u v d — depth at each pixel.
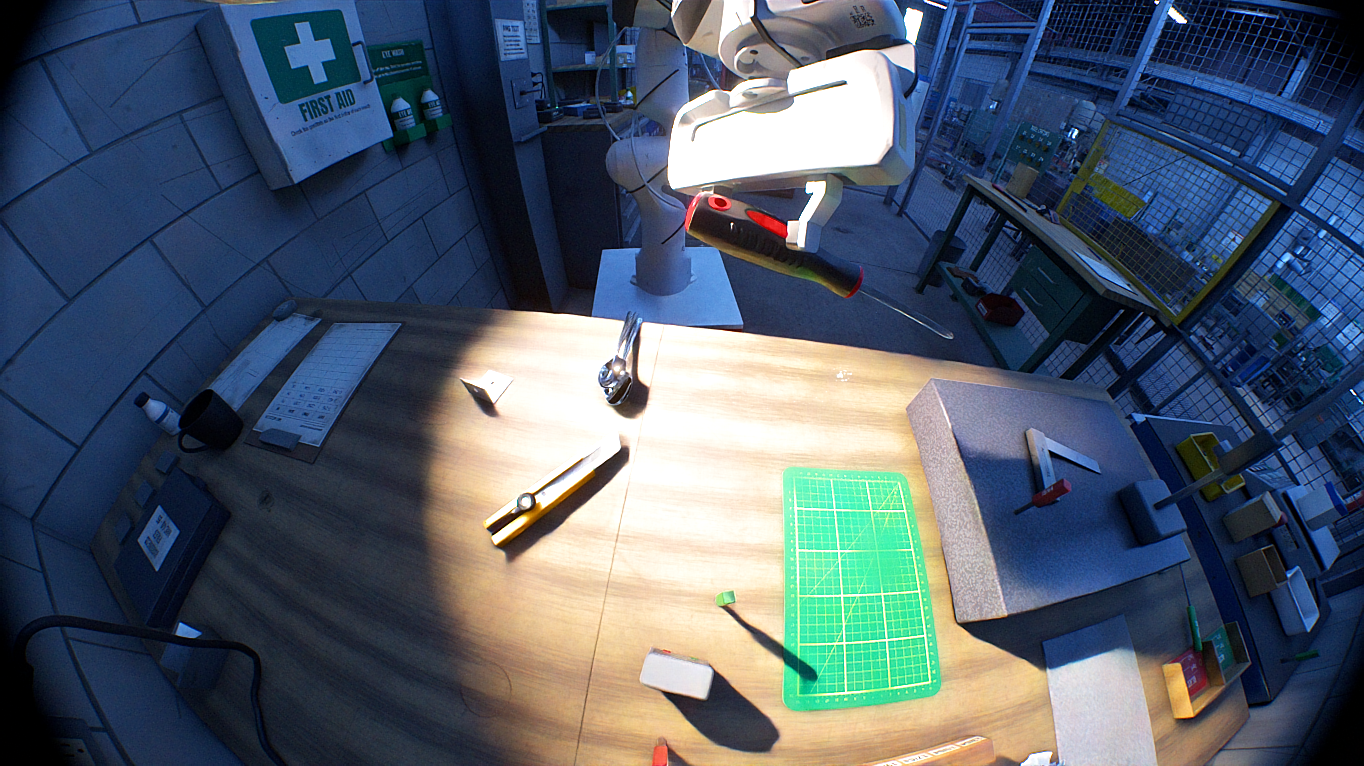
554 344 0.532
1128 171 5.801
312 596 0.238
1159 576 0.250
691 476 0.398
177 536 0.190
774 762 0.199
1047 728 0.173
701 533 0.352
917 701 0.225
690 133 0.251
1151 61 3.689
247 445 0.339
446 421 0.421
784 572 0.323
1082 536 0.251
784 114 0.183
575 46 1.915
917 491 0.387
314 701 0.168
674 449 0.421
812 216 0.189
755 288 2.196
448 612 0.267
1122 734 0.134
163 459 0.265
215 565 0.214
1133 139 5.353
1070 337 1.143
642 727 0.220
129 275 0.224
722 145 0.225
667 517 0.363
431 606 0.267
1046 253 1.180
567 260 1.951
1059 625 0.248
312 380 0.439
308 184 0.610
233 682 0.141
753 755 0.205
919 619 0.280
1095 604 0.253
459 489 0.360
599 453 0.398
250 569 0.230
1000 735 0.183
